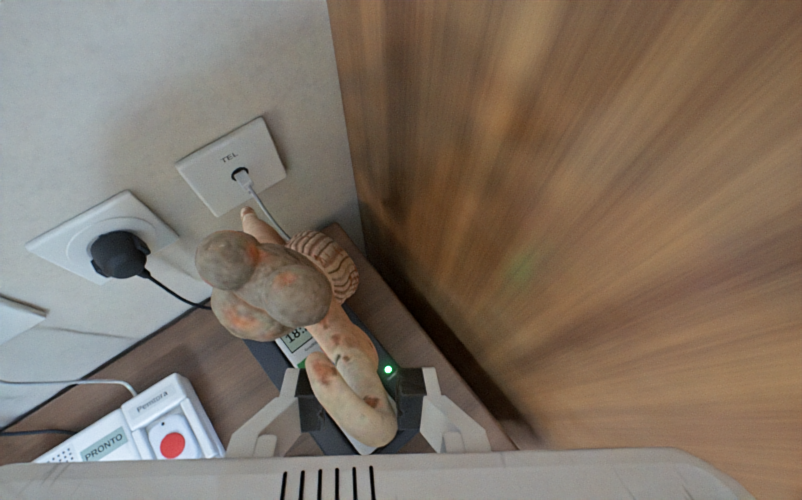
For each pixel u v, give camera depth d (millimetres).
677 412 237
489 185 263
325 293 131
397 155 357
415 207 395
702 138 136
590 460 111
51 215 297
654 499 102
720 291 165
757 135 123
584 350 285
